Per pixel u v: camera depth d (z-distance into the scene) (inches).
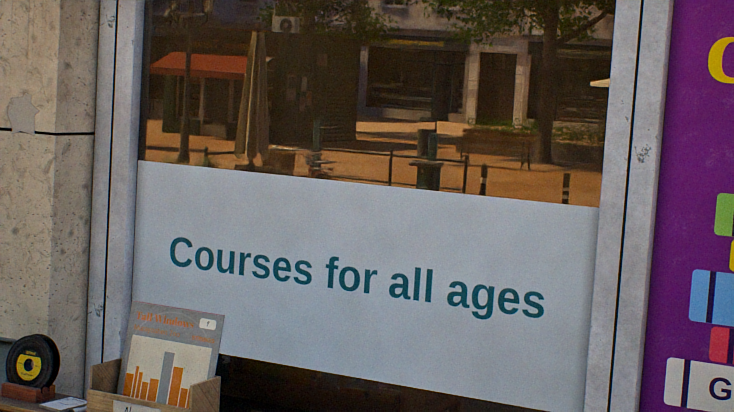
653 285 146.22
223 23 222.70
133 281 178.14
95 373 144.57
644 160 143.87
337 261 163.90
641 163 144.04
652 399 147.09
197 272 173.38
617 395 146.90
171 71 210.45
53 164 170.66
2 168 174.53
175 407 138.92
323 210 164.34
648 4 142.60
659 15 142.14
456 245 156.57
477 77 307.30
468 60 308.04
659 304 146.05
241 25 227.88
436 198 157.34
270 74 238.39
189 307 174.31
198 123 218.93
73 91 172.62
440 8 304.57
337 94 262.70
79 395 180.28
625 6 143.74
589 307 149.70
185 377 144.06
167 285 175.67
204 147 221.29
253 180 168.63
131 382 146.96
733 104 141.09
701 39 142.17
